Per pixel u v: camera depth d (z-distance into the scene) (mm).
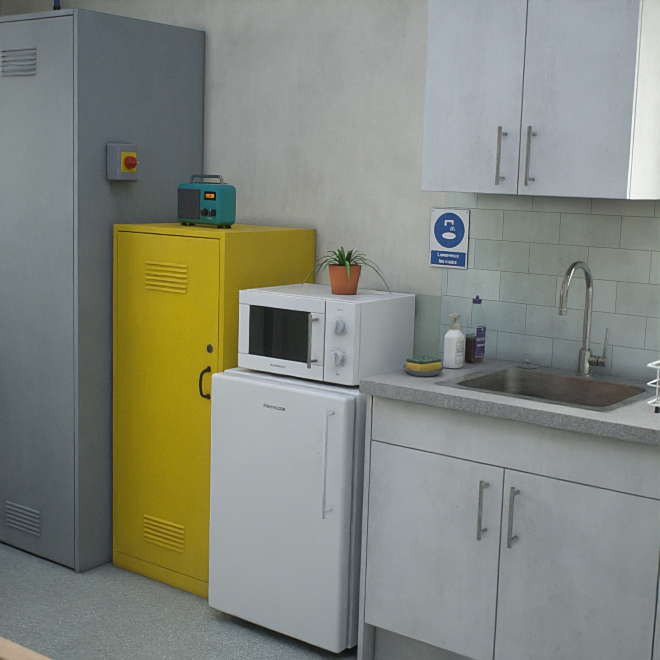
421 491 3019
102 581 3833
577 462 2719
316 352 3262
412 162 3615
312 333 3264
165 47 3967
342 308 3189
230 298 3548
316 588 3239
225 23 4064
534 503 2805
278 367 3356
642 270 3161
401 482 3059
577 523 2735
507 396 2881
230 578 3457
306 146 3883
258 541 3366
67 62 3675
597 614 2725
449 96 3128
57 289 3822
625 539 2660
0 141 3943
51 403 3904
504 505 2860
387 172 3680
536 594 2827
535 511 2805
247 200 4080
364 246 3768
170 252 3652
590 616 2737
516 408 2766
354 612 3263
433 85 3157
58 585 3782
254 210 4063
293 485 3256
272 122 3969
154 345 3744
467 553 2946
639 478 2622
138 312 3778
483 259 3481
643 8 2781
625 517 2654
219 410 3416
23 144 3862
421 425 2998
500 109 3031
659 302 3138
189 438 3682
